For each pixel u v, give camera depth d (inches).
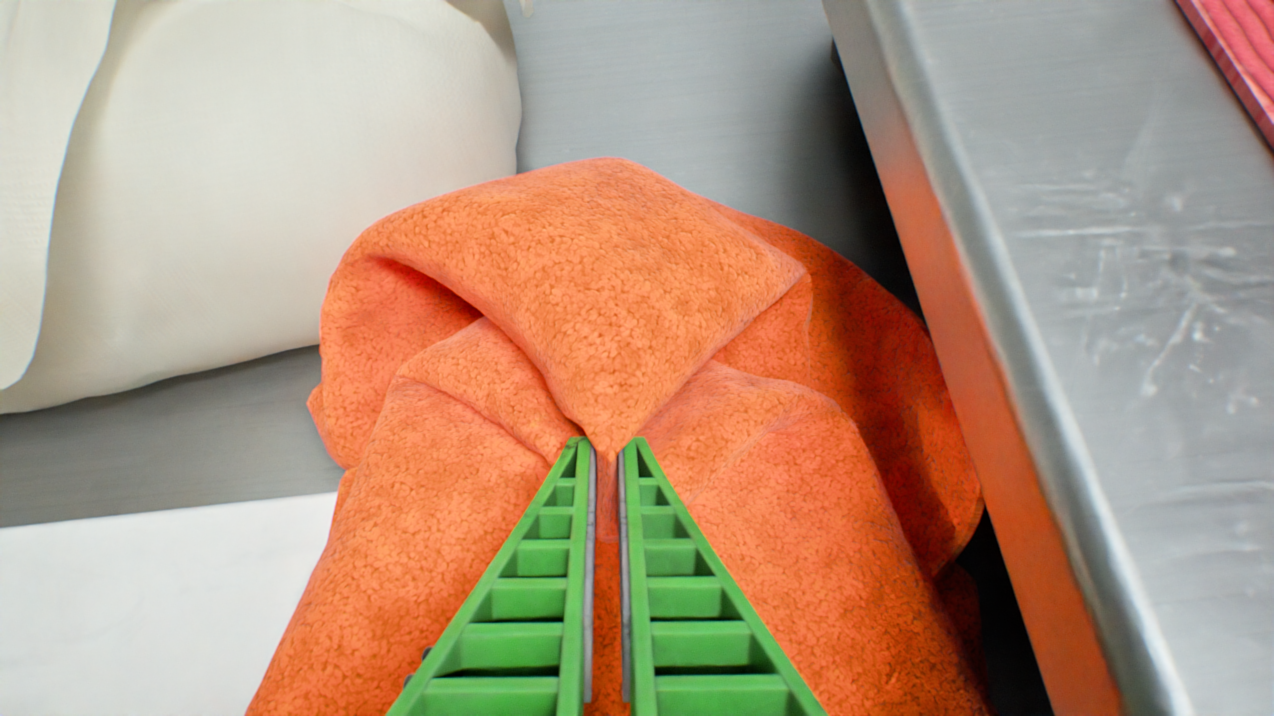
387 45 7.18
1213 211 5.30
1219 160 5.51
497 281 6.77
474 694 3.93
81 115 6.75
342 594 6.24
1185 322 4.91
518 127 9.40
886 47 6.36
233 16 7.17
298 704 5.83
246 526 7.49
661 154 10.56
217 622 7.07
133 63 6.93
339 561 6.42
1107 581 4.24
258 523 7.50
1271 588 4.14
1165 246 5.19
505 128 8.53
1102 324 4.93
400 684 6.05
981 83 5.94
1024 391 4.82
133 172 6.76
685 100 11.02
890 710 6.35
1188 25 6.15
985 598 7.69
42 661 6.97
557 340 6.48
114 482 8.63
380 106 7.15
